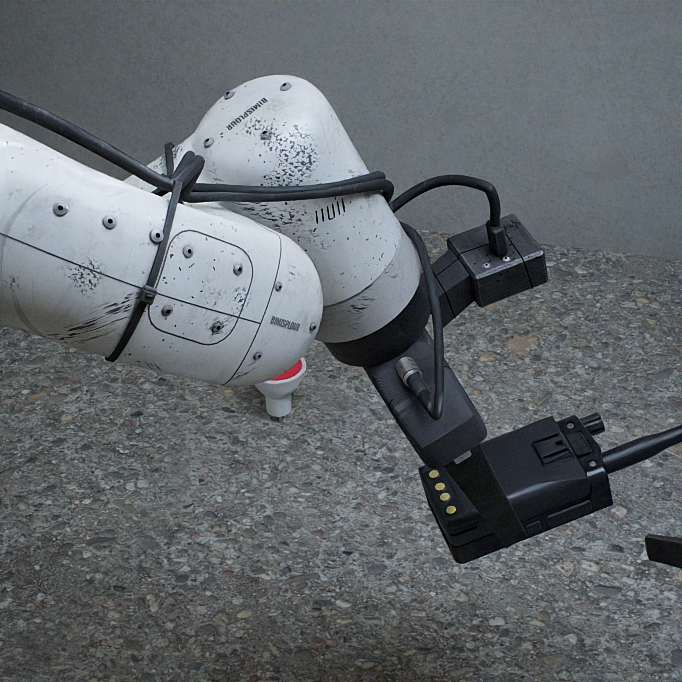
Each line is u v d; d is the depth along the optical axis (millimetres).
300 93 856
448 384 932
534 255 950
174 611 1304
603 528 1369
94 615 1303
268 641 1274
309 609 1301
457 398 930
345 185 859
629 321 1611
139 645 1275
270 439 1477
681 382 1529
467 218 1932
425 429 930
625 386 1526
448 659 1254
